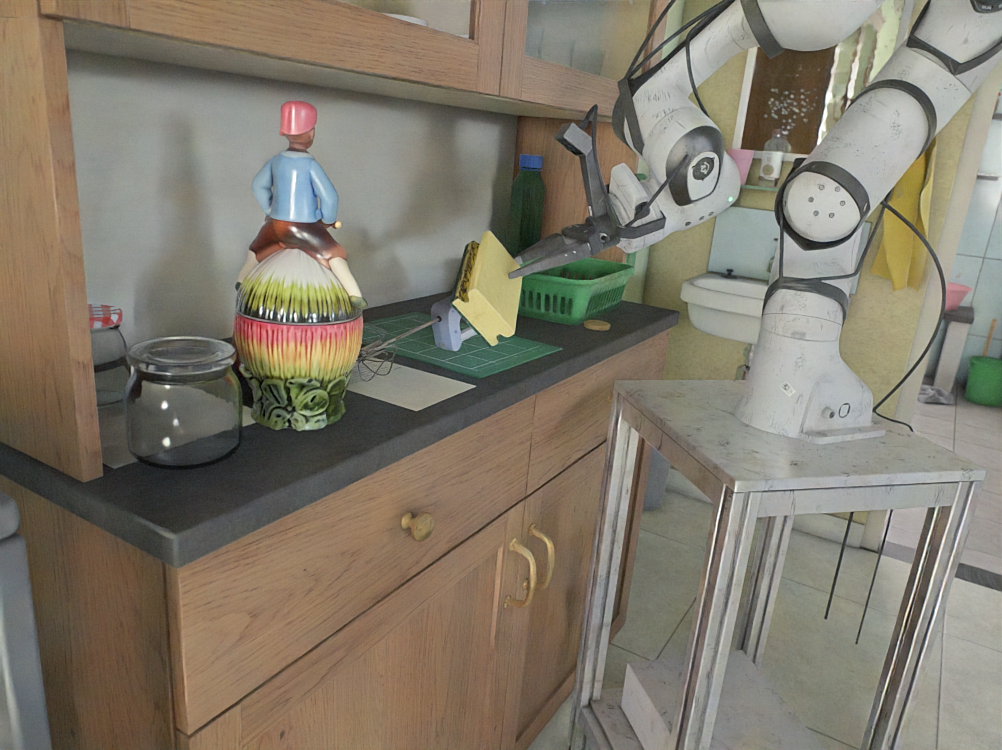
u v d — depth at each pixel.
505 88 1.006
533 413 1.084
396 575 0.862
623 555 1.665
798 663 1.822
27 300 0.611
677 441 1.052
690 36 0.957
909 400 2.251
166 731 0.651
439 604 0.983
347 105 1.177
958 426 3.688
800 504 0.949
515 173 1.646
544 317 1.358
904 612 1.104
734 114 2.312
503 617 1.152
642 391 1.216
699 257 2.466
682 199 0.981
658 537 2.361
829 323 1.040
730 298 2.085
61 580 0.690
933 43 0.907
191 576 0.600
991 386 4.029
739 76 2.280
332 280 0.748
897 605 2.106
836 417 1.088
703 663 0.990
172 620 0.609
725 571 0.949
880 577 2.244
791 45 0.919
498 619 1.138
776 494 0.934
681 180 0.952
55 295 0.588
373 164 1.258
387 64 0.802
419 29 0.833
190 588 0.602
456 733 1.120
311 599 0.738
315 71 0.809
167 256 0.965
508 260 1.015
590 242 0.973
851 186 0.914
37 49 0.529
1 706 0.474
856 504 0.975
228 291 1.061
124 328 0.937
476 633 1.101
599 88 1.247
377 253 1.318
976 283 4.328
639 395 1.194
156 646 0.628
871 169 0.933
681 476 2.663
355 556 0.785
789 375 1.062
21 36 0.536
